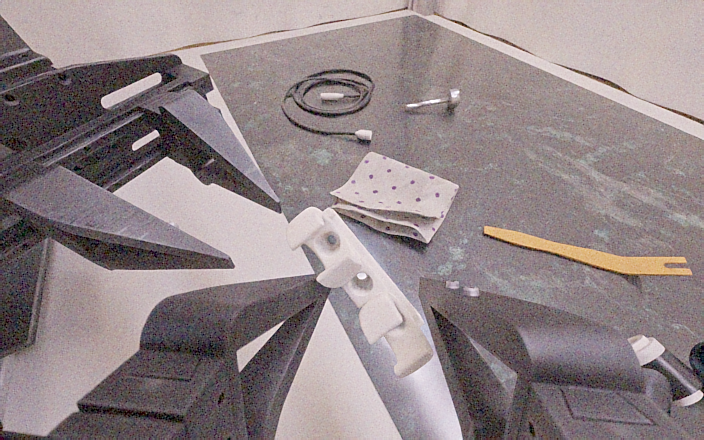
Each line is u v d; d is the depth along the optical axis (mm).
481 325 67
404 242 294
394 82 527
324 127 431
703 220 313
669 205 328
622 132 423
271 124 436
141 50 600
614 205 328
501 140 410
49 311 248
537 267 275
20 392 209
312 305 111
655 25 456
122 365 52
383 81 530
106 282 266
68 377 215
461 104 475
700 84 433
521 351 51
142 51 602
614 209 324
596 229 305
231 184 152
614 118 448
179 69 170
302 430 194
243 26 660
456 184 350
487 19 681
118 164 151
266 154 388
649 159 382
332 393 208
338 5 741
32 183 98
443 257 282
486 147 399
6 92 113
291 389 210
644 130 426
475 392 79
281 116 451
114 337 234
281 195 338
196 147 163
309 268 275
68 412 201
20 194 95
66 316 245
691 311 247
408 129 428
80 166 148
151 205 329
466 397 77
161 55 162
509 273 271
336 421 198
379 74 549
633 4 467
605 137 415
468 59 595
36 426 196
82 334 235
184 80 164
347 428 195
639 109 468
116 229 103
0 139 117
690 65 431
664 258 261
